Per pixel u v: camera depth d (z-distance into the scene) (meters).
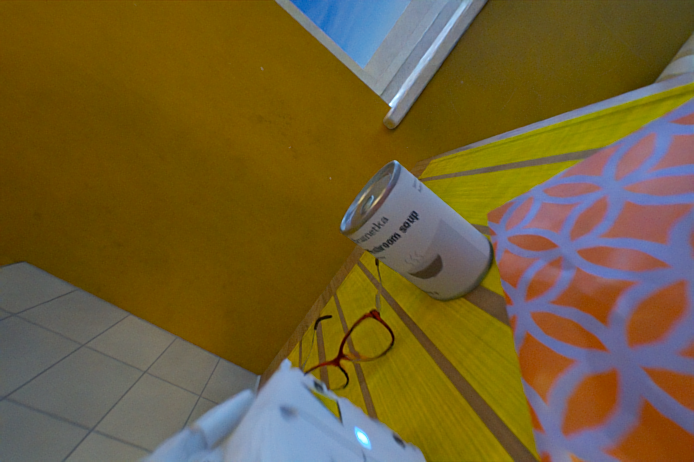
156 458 0.073
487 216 0.219
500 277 0.171
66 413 0.291
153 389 0.375
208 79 0.425
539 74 0.522
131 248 0.451
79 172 0.417
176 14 0.402
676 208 0.114
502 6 0.486
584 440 0.095
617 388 0.096
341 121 0.473
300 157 0.472
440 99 0.497
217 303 0.494
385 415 0.185
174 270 0.470
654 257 0.110
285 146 0.464
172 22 0.403
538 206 0.180
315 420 0.070
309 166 0.477
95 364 0.355
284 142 0.463
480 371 0.146
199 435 0.097
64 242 0.432
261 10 0.420
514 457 0.111
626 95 0.177
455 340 0.173
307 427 0.065
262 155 0.460
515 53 0.506
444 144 0.515
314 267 0.514
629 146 0.149
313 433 0.064
